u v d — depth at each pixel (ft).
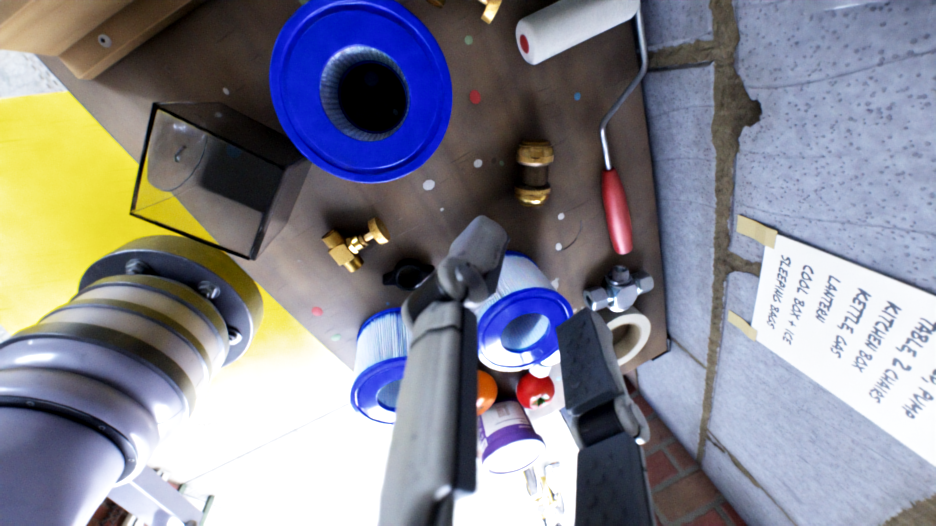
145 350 0.804
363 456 6.289
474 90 0.832
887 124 0.459
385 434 6.079
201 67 0.658
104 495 0.676
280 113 0.530
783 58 0.560
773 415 1.109
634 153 1.045
